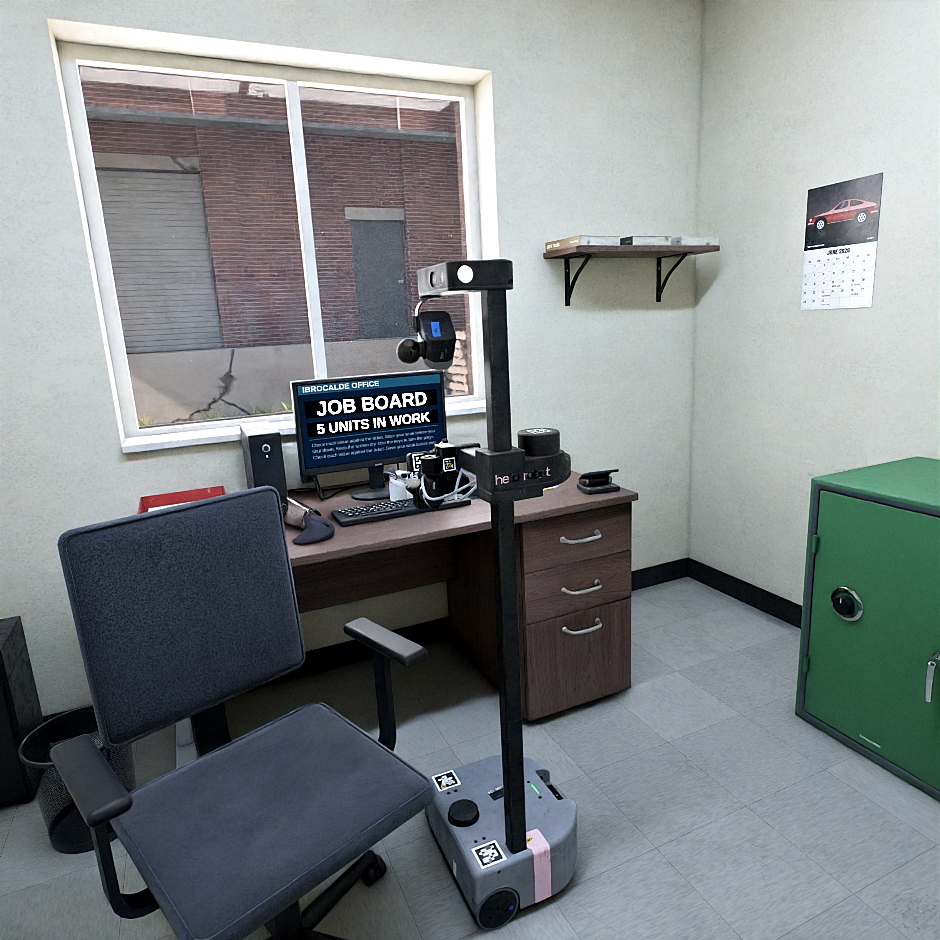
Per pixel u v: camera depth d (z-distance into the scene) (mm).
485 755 1978
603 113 2575
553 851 1434
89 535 1167
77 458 2037
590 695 2170
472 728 2113
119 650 1200
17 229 1868
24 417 1959
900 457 2185
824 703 1987
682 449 3071
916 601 1684
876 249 2160
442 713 2203
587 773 1877
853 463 2343
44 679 2114
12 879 1610
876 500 1742
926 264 2027
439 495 1483
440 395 2236
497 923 1408
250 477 2033
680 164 2770
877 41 2068
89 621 1168
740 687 2263
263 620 1396
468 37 2300
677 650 2532
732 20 2552
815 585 1958
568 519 1999
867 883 1475
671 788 1801
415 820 1733
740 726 2052
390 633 1360
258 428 2037
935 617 1645
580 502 1997
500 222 2479
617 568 2117
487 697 2283
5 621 1950
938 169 1959
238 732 2157
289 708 2279
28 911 1517
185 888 1009
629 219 2715
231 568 1350
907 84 2005
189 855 1072
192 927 949
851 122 2180
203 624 1311
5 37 1779
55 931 1461
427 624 2664
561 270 2626
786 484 2622
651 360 2898
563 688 2116
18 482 1983
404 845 1652
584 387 2777
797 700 2078
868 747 1870
